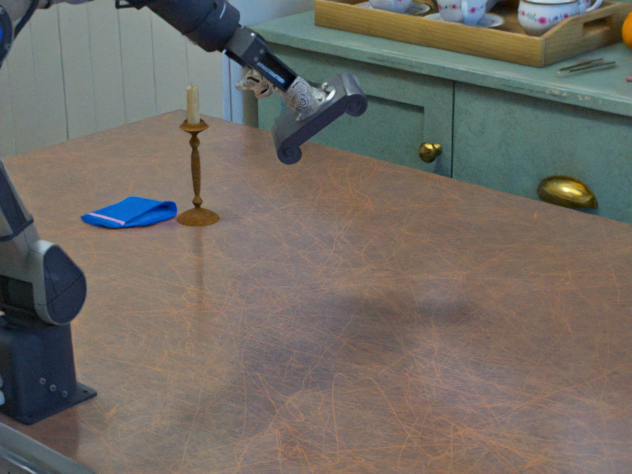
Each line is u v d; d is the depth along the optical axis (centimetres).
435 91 214.9
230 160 216.4
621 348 152.5
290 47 233.6
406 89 218.8
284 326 158.8
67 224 190.6
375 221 190.4
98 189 204.2
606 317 160.1
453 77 210.2
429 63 212.6
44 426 137.5
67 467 132.3
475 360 150.1
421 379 146.1
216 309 163.4
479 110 210.1
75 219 192.4
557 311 161.8
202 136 228.5
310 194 201.1
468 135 213.0
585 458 130.5
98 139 227.5
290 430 136.2
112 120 267.3
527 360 150.0
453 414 138.8
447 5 222.6
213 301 165.6
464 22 221.7
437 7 239.5
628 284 169.1
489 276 171.9
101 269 175.3
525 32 219.6
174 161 216.2
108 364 150.2
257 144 224.0
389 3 229.2
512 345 153.5
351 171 210.7
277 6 248.0
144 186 205.2
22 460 141.1
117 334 157.3
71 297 137.5
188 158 217.5
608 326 157.8
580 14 214.2
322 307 163.6
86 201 199.3
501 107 207.2
